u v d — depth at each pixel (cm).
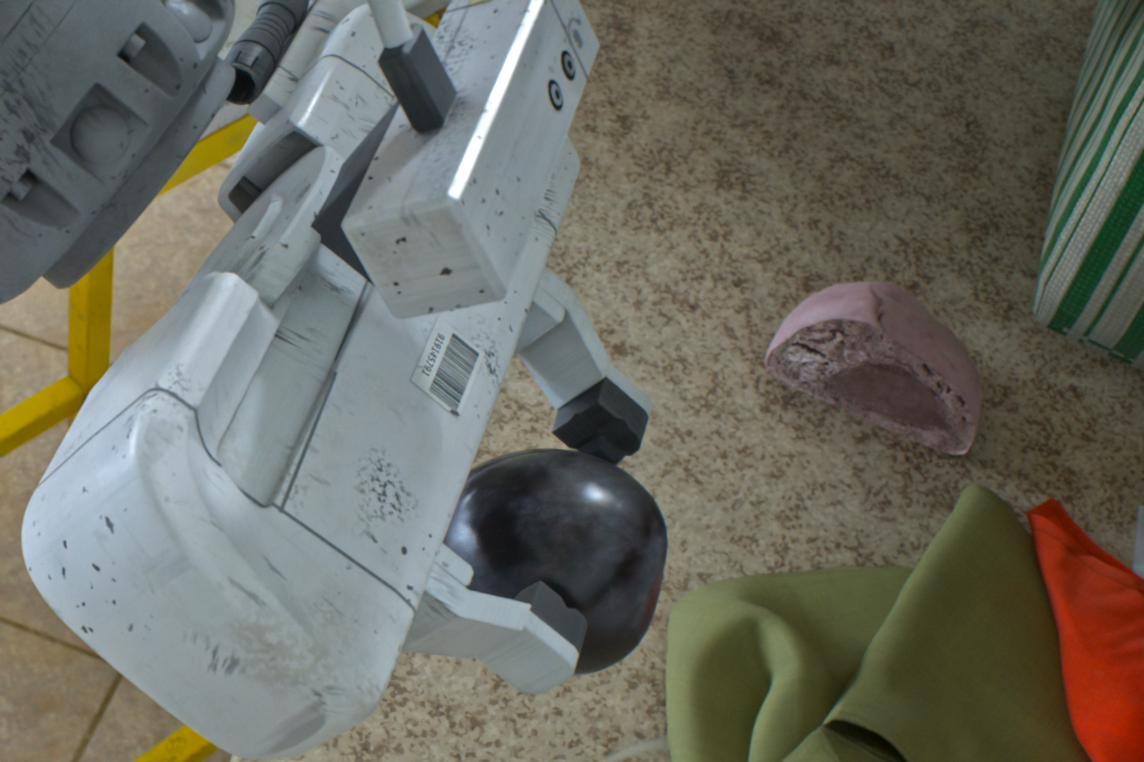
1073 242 78.0
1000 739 66.9
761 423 78.6
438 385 41.7
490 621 40.6
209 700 38.1
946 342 75.8
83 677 177.3
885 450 77.7
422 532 39.6
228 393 38.3
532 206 36.4
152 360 38.5
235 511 37.2
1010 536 73.4
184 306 39.4
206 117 39.8
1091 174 75.9
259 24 46.4
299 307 41.0
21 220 38.5
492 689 70.8
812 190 87.2
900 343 74.9
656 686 70.9
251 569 36.3
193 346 37.4
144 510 35.9
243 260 41.5
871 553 74.5
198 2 39.4
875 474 77.0
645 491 44.1
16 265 39.5
